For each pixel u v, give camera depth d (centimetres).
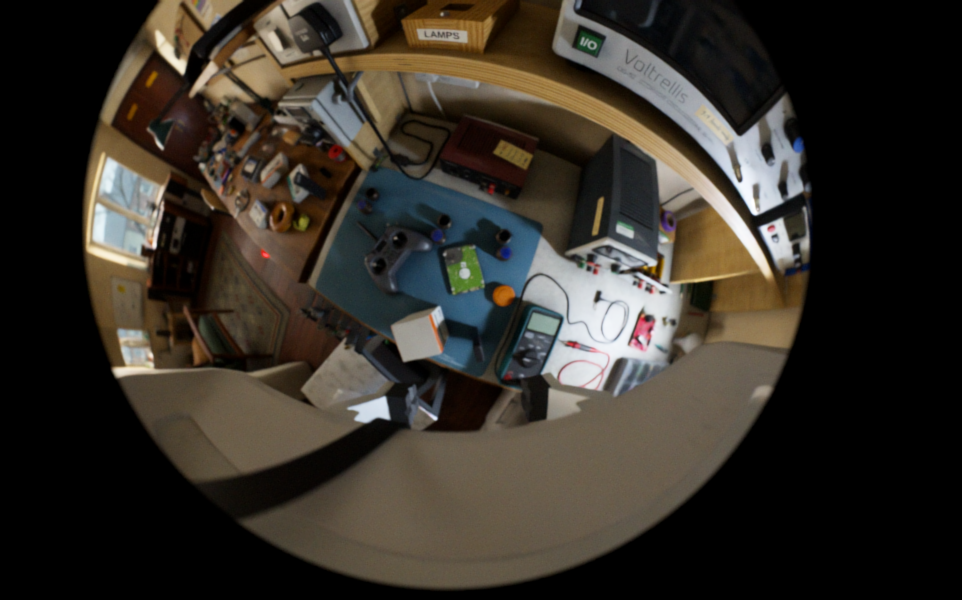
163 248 77.6
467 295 42.2
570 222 43.9
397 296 43.5
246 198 58.7
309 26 9.4
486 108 48.3
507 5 12.1
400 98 56.3
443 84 45.4
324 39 11.2
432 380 81.7
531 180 47.6
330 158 56.4
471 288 41.8
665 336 31.4
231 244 142.7
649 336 31.9
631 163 28.6
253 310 121.2
